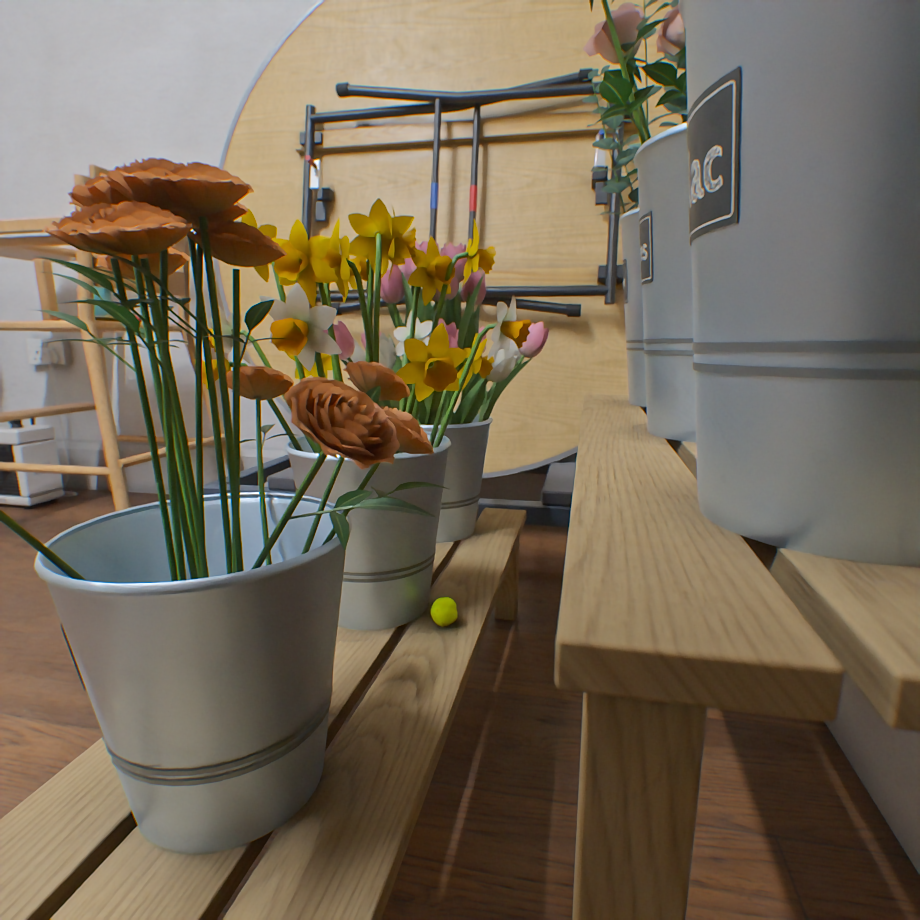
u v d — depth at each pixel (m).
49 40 1.713
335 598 0.370
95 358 1.358
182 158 1.705
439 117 1.357
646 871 0.207
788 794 0.653
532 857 0.573
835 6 0.192
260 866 0.342
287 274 0.503
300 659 0.343
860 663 0.176
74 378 1.948
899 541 0.228
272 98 1.528
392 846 0.355
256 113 1.538
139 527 0.416
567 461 1.409
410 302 0.847
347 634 0.614
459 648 0.585
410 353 0.489
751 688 0.164
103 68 1.697
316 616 0.347
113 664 0.303
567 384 1.382
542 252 1.389
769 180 0.221
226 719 0.322
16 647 0.968
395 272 0.837
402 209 1.459
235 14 1.586
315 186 1.429
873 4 0.186
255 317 0.320
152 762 0.325
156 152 1.718
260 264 0.341
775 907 0.522
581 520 0.290
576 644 0.173
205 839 0.346
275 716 0.340
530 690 0.848
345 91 1.394
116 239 0.269
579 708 0.806
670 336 0.508
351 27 1.479
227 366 0.535
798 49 0.203
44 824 0.371
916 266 0.199
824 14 0.195
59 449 2.002
